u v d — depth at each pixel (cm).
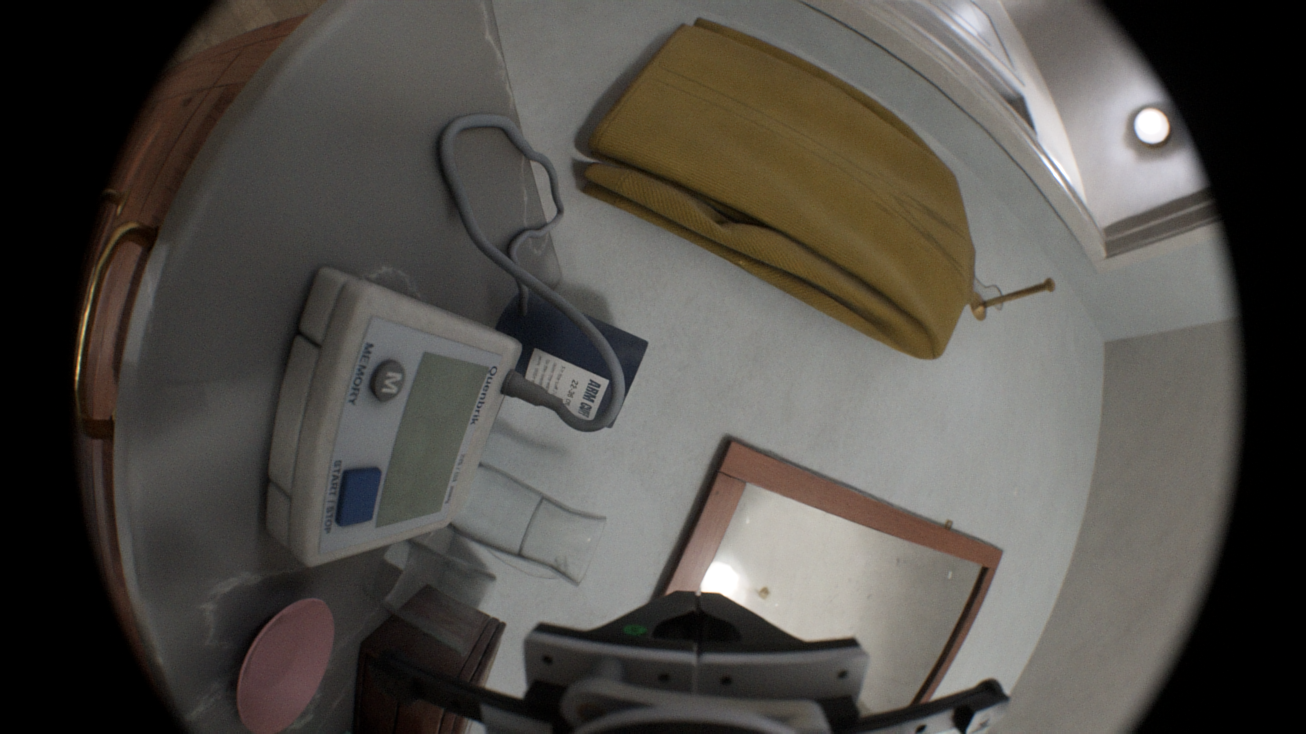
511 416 49.5
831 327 56.5
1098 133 66.0
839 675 7.0
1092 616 47.4
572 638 8.2
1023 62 92.8
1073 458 67.1
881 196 50.4
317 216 9.5
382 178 12.0
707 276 54.3
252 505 9.7
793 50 61.3
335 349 10.4
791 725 5.2
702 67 48.1
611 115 45.2
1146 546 37.7
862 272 48.3
